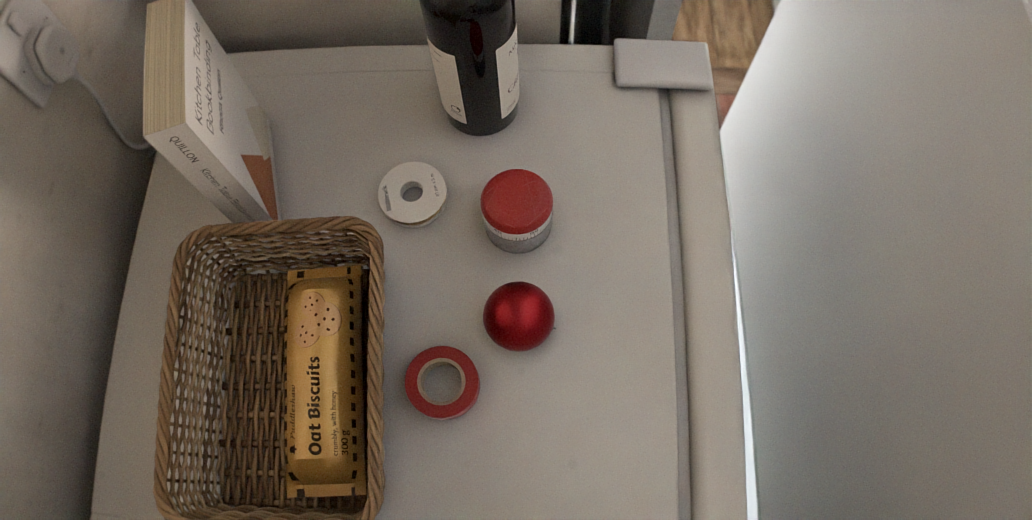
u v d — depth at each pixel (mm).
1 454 461
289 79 675
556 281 595
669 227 629
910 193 649
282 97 668
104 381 621
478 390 553
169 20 456
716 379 566
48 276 535
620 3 1118
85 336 591
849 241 800
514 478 535
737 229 1288
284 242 550
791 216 1000
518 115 655
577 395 559
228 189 517
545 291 591
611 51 682
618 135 646
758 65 1121
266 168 605
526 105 659
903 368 664
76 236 577
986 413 513
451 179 631
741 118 1237
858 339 775
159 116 425
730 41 2435
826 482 851
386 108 660
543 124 651
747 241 1226
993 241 509
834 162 838
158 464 457
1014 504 462
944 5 557
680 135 653
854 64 761
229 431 541
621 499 528
